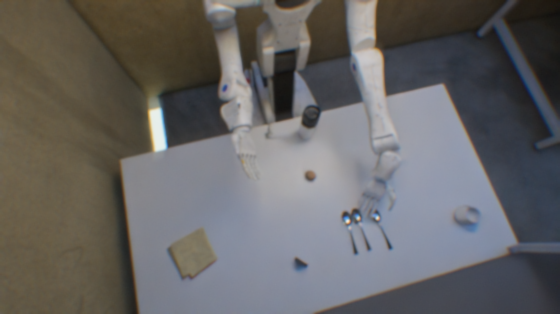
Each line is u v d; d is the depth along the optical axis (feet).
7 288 2.361
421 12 6.949
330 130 4.551
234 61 3.555
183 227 4.088
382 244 4.081
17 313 2.397
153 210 4.145
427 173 4.387
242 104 3.251
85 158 3.953
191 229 4.083
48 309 2.726
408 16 6.972
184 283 3.883
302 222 4.143
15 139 2.811
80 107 4.129
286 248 4.038
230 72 3.444
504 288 2.828
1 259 2.369
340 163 4.403
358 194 4.274
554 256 3.395
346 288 3.909
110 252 4.025
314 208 4.203
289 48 3.927
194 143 4.443
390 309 3.141
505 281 3.017
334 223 4.148
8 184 2.609
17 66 3.066
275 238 4.073
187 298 3.832
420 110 4.683
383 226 4.151
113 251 4.108
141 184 4.247
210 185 4.265
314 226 4.131
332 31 6.805
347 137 4.524
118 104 5.499
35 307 2.587
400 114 4.656
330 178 4.333
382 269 3.987
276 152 4.430
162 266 3.937
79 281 3.250
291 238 4.077
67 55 4.103
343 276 3.951
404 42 8.016
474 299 2.761
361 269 3.981
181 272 3.890
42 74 3.451
